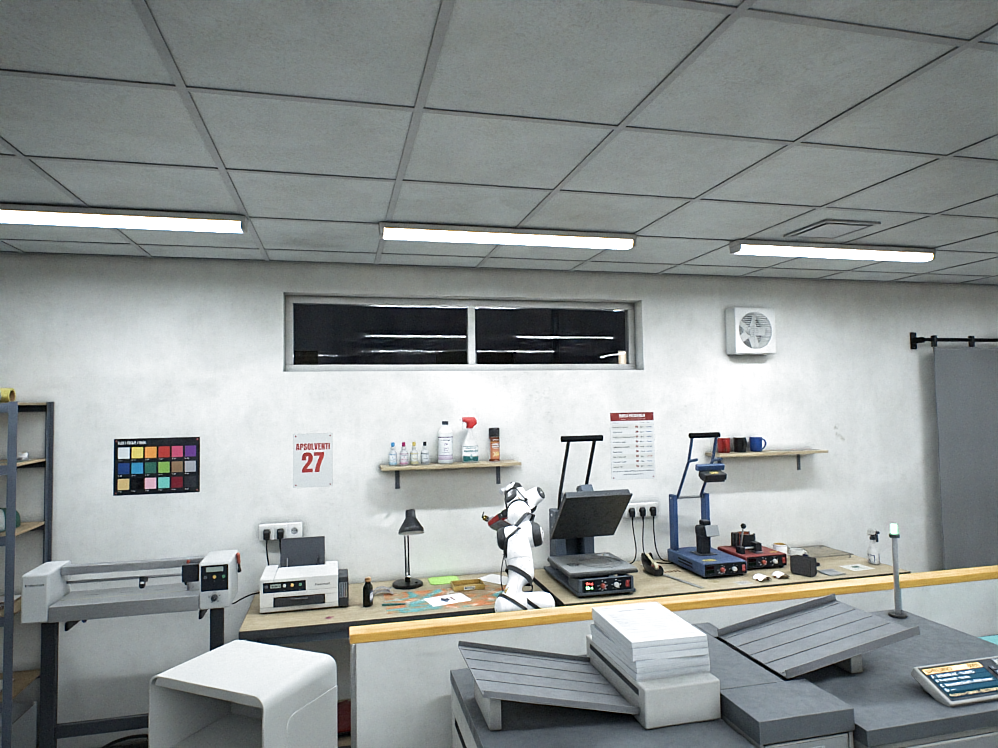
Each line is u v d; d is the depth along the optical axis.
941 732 1.613
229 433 3.608
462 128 1.953
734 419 4.353
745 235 3.301
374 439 3.792
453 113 1.840
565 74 1.639
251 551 3.604
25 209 2.594
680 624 1.811
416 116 1.855
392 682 2.065
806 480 4.460
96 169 2.241
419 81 1.663
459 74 1.631
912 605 2.542
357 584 3.697
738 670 1.822
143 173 2.287
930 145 2.146
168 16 1.369
